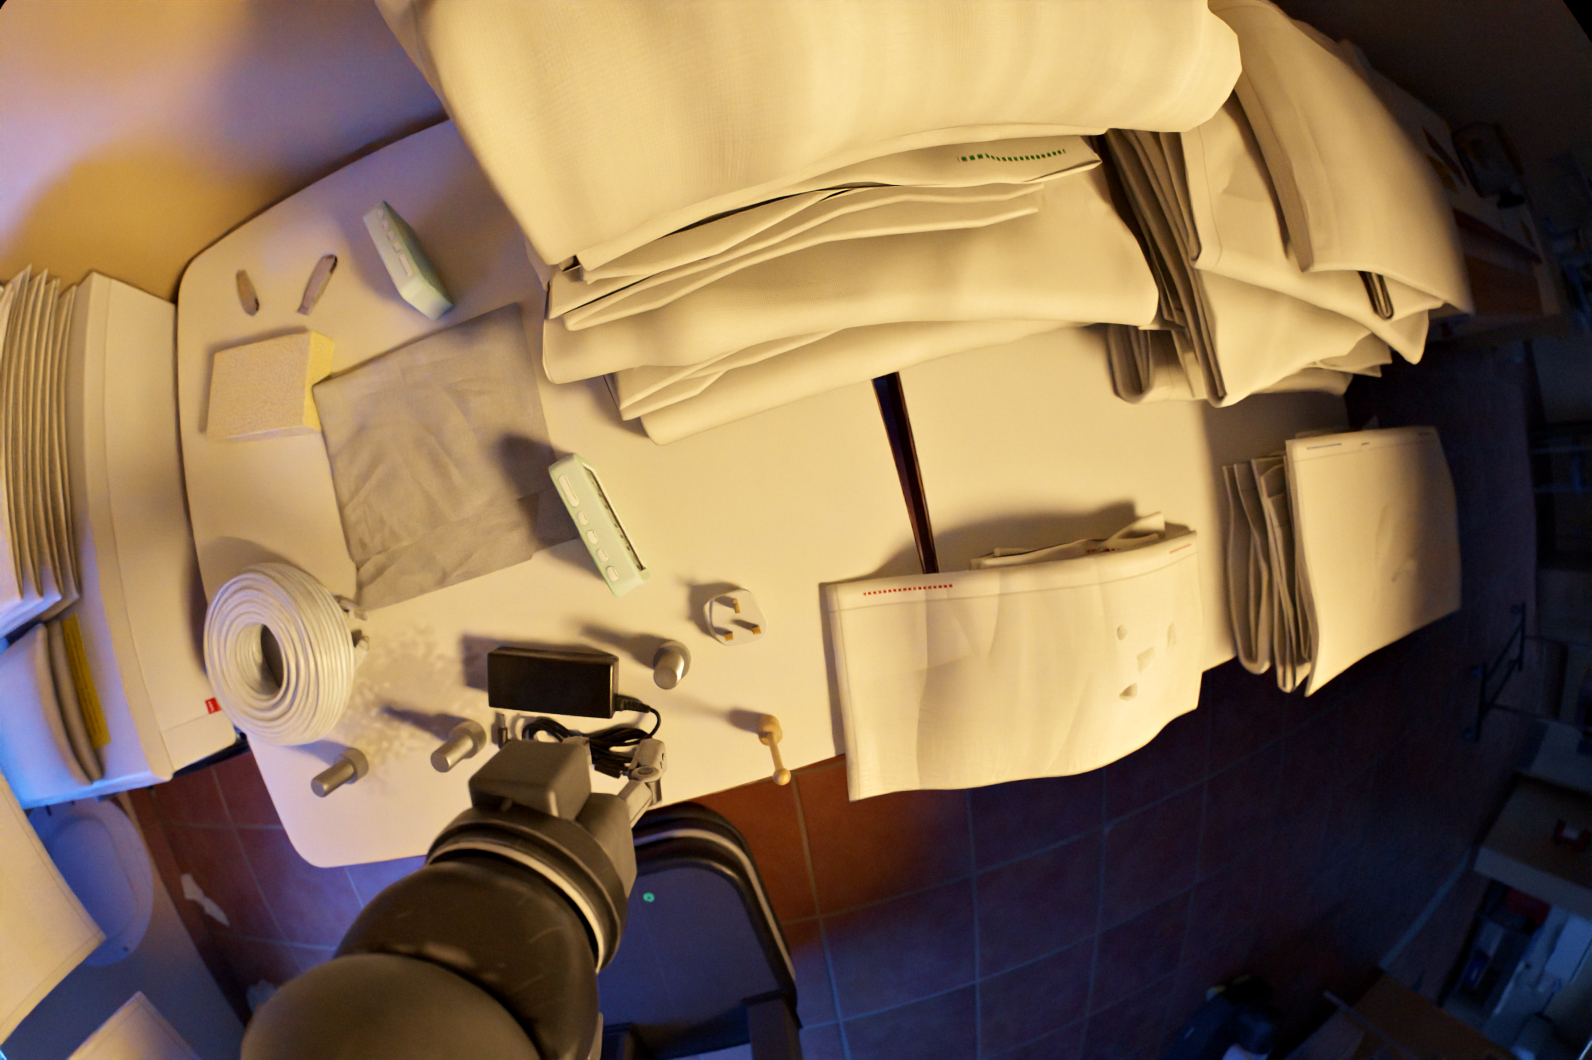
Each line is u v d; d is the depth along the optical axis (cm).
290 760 42.1
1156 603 43.2
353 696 42.9
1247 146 27.8
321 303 40.5
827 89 12.5
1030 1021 138.1
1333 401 54.6
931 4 12.2
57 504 25.7
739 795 122.9
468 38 9.4
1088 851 135.6
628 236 21.7
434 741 44.0
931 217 28.9
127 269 32.8
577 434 44.4
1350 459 43.4
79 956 16.8
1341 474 43.4
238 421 36.8
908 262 31.4
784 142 13.9
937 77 14.4
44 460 23.9
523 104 11.3
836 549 47.3
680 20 10.3
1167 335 46.4
